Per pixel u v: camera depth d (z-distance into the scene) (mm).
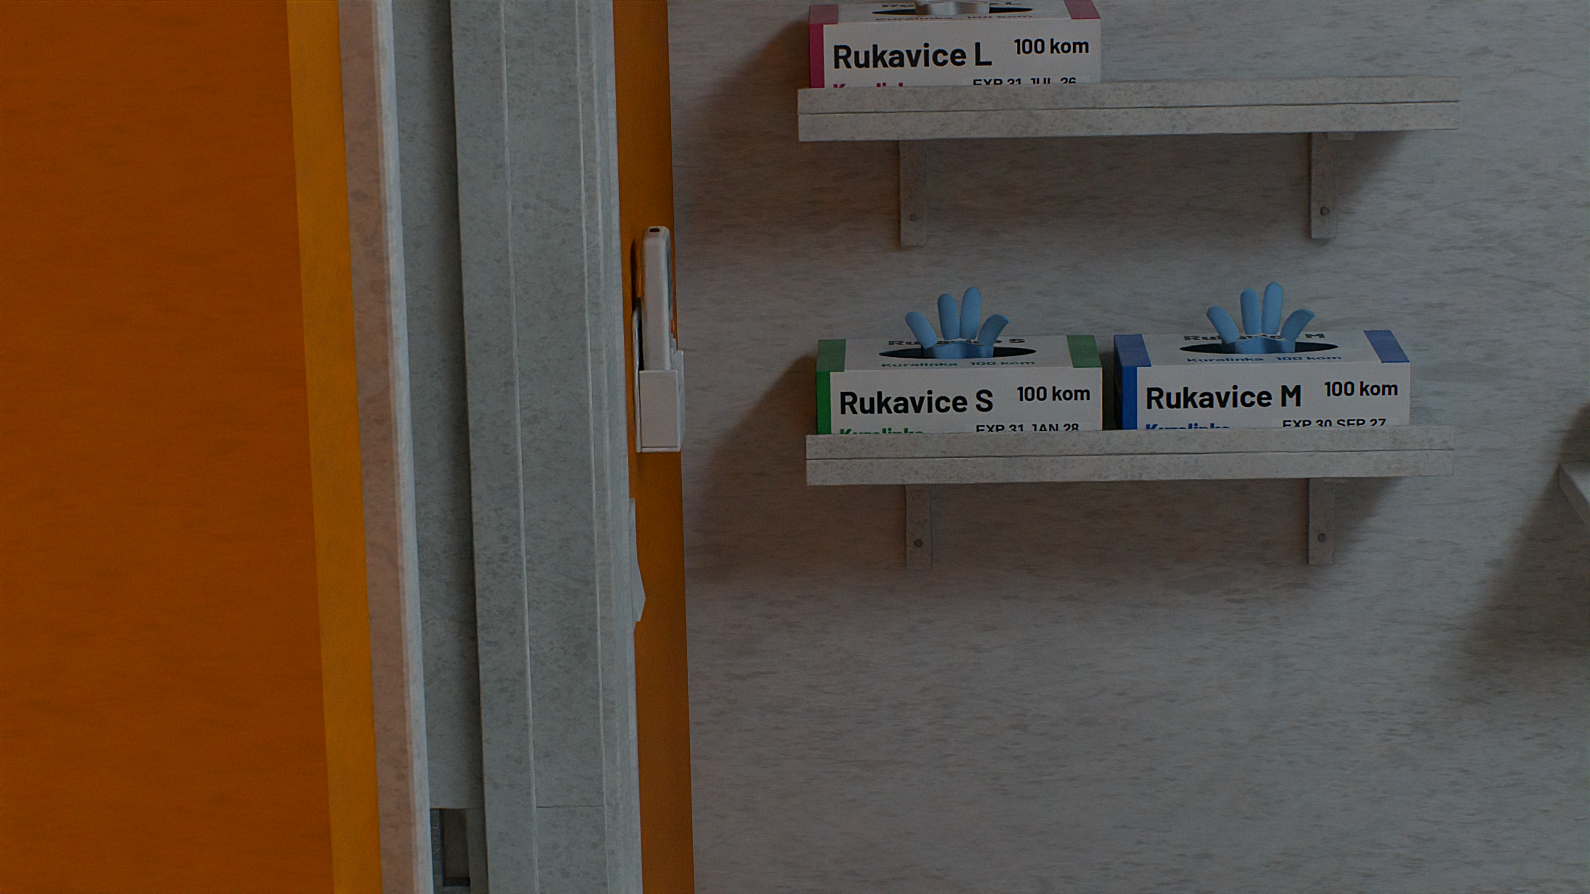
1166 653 3294
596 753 2437
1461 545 3264
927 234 3216
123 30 1261
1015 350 3214
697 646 3304
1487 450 3244
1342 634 3285
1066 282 3222
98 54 1263
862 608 3292
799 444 3261
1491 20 3161
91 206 1275
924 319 3147
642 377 2733
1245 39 3171
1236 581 3277
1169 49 3174
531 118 2345
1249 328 3144
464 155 2339
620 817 2457
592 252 2372
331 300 1343
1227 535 3268
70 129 1269
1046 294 3225
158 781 1320
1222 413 3095
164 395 1289
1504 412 3236
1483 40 3165
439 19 2332
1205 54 3174
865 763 3324
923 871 3345
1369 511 3260
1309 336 3183
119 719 1316
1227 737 3309
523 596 2402
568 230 2360
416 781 1436
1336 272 3213
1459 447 3245
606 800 2453
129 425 1292
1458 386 3232
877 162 3203
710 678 3311
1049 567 3279
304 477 1294
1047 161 3199
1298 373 3086
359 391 1401
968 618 3291
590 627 2418
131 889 1330
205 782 1320
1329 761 3311
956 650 3298
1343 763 3312
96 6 1260
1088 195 3204
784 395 3251
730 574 3289
